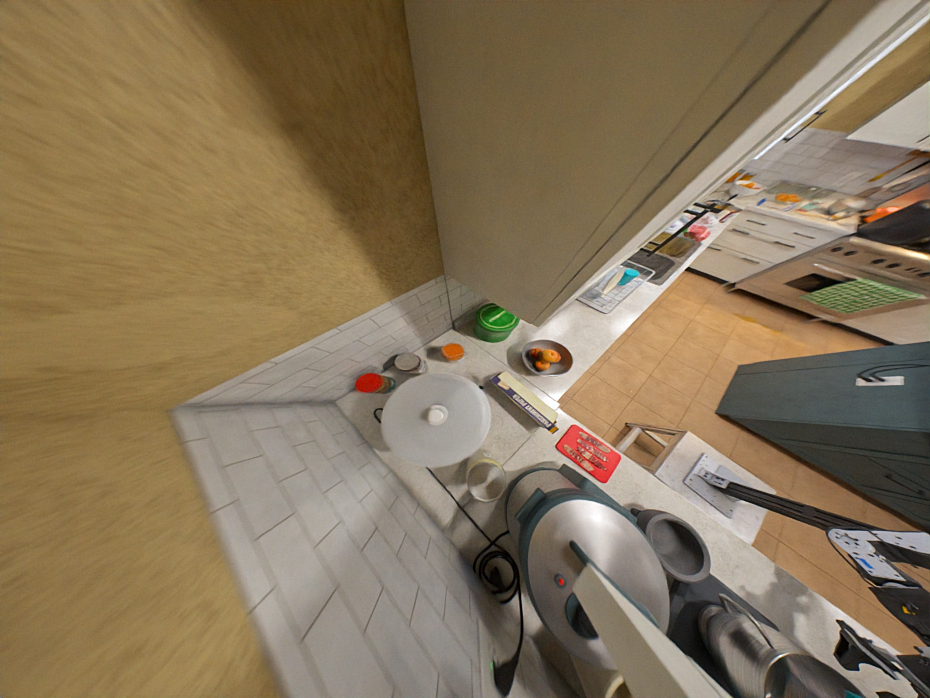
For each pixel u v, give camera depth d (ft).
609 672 1.252
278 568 0.890
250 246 0.791
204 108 0.513
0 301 0.545
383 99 0.702
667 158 0.476
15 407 0.730
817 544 3.888
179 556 0.745
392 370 2.828
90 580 0.597
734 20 0.323
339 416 2.349
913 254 4.754
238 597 0.762
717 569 1.817
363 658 0.843
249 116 0.562
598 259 0.785
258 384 1.433
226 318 0.947
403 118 0.777
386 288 1.489
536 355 2.756
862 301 5.628
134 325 0.759
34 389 0.724
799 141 5.679
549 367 2.700
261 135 0.600
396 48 0.631
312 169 0.729
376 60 0.625
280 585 0.850
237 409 1.434
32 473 0.675
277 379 1.520
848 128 5.160
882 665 1.223
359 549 1.214
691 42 0.357
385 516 1.574
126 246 0.605
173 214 0.613
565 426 2.463
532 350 2.812
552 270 0.969
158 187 0.560
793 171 6.073
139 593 0.633
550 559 1.280
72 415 0.853
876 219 5.063
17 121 0.402
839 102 5.005
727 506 3.066
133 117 0.468
